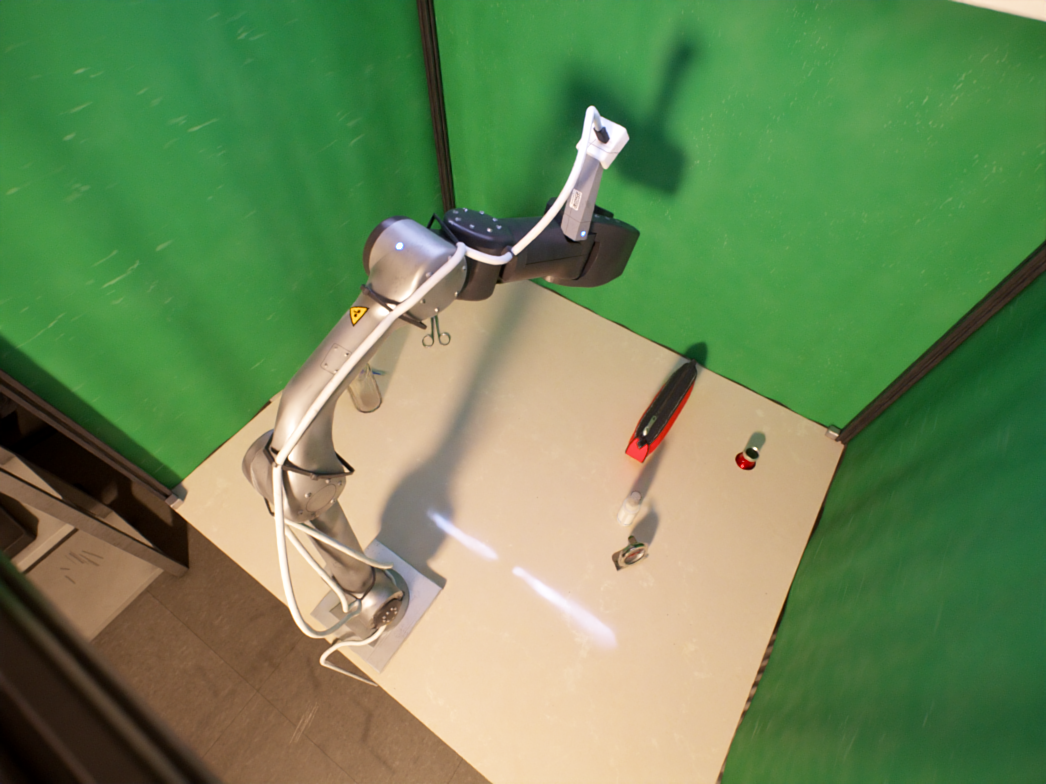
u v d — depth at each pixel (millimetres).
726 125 782
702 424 1077
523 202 1122
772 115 738
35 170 594
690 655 842
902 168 693
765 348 1029
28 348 673
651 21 740
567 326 1215
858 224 772
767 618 875
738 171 820
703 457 1036
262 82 760
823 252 831
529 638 851
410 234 437
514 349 1175
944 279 759
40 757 92
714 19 697
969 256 722
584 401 1103
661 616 873
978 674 412
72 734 90
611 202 995
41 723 91
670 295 1073
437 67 995
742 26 685
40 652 98
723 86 746
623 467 1021
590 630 859
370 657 819
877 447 886
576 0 781
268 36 737
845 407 1020
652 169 900
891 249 774
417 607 860
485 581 899
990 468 544
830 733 552
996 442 561
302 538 934
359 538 936
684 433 1065
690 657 840
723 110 769
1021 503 471
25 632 100
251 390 1035
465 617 867
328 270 1049
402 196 1127
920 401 828
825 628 706
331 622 846
